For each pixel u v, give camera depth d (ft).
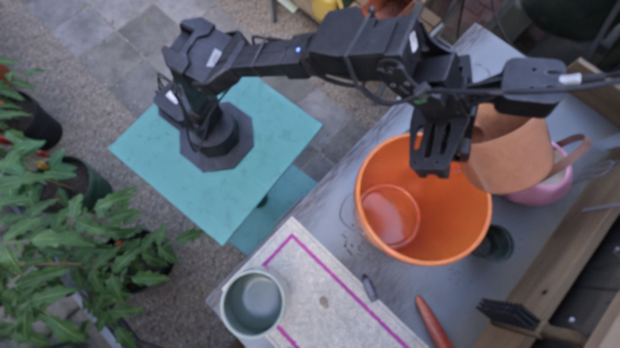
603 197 2.613
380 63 0.938
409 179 2.725
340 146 6.017
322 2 5.323
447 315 2.625
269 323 2.501
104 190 5.415
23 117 5.336
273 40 1.364
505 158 1.299
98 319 3.770
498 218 2.861
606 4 4.442
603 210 2.489
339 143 6.034
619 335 1.191
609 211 2.427
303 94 6.330
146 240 4.283
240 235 5.483
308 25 6.814
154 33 6.711
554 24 5.083
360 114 6.219
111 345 4.670
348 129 6.120
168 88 2.861
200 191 2.772
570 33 5.091
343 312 2.616
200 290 5.258
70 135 6.033
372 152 2.064
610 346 1.180
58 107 6.199
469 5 7.017
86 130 6.066
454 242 2.116
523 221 2.855
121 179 5.796
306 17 6.874
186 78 1.545
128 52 6.570
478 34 3.434
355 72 1.046
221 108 2.708
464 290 2.682
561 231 2.735
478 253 2.599
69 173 4.427
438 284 2.694
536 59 0.926
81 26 6.744
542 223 2.852
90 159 5.900
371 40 0.951
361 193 2.887
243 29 6.764
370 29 0.975
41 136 5.545
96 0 6.944
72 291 2.761
